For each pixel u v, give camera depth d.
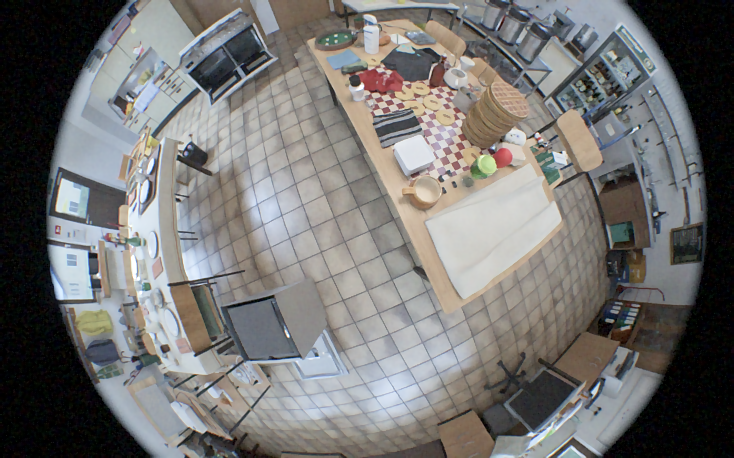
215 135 1.574
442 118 0.724
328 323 1.289
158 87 0.996
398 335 1.273
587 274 1.299
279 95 1.633
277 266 1.358
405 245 1.385
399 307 1.310
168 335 0.543
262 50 1.457
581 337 1.056
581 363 0.751
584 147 0.682
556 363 1.054
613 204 1.105
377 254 1.375
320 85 1.641
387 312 1.304
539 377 0.709
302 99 1.611
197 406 0.356
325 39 0.847
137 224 0.660
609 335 0.727
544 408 0.422
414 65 0.763
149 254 0.611
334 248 1.381
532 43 0.575
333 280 1.345
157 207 0.680
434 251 0.650
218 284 1.316
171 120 1.698
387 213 1.423
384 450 0.987
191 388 1.005
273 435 0.978
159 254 0.632
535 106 1.654
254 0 1.069
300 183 1.462
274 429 1.011
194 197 1.454
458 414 1.088
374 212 1.424
